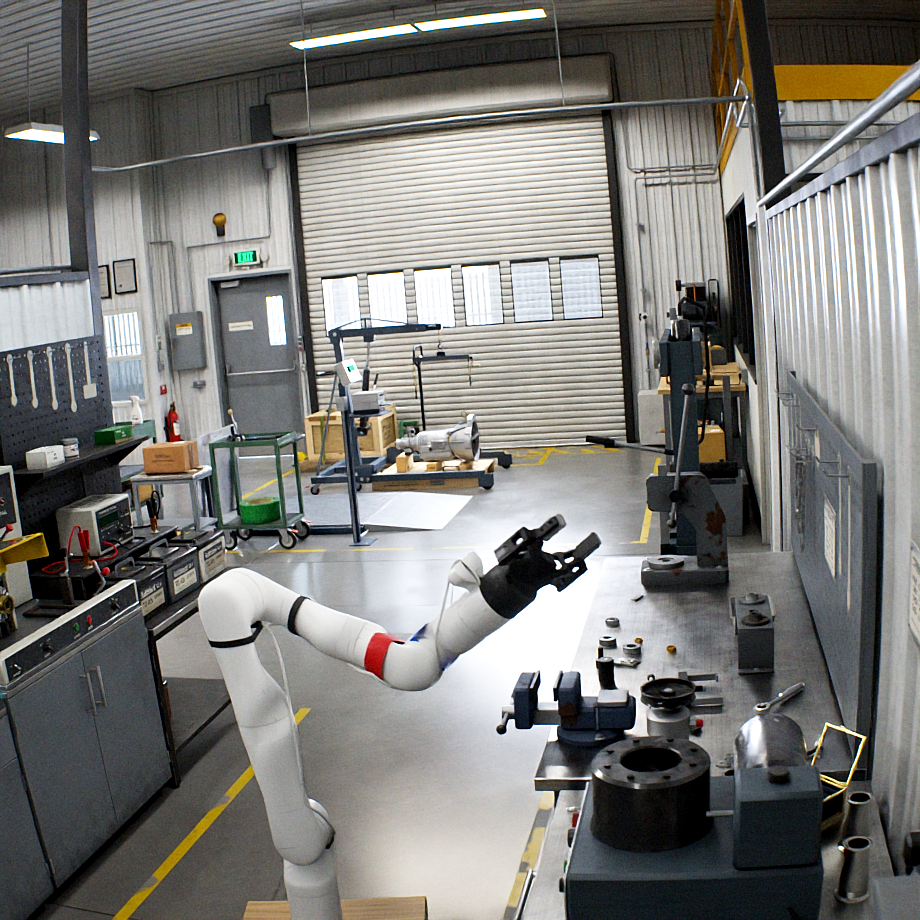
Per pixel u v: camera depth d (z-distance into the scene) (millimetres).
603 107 4666
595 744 2283
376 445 11328
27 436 4221
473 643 1571
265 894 3356
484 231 11569
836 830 1786
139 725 3904
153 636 4098
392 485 10100
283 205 12065
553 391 11743
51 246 12305
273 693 1695
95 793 3545
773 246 4346
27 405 4226
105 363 4924
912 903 660
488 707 4852
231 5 8794
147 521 9593
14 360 4137
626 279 11394
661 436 11186
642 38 10874
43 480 4327
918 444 1616
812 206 2811
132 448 4900
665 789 1563
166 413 12543
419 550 7812
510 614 1538
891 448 1878
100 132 11899
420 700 5001
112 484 4892
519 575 1523
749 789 1479
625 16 10424
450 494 9714
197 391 12686
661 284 11340
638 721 2389
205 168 12174
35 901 3080
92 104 11862
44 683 3311
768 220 4355
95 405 4766
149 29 9173
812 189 2692
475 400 11936
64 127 4675
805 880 1459
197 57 10654
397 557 7664
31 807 3172
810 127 5475
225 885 3419
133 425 9462
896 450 1861
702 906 1501
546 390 11750
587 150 11174
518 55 11194
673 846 1577
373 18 9934
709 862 1523
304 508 9290
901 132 1457
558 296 11531
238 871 3514
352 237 11890
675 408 3803
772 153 4378
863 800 1717
